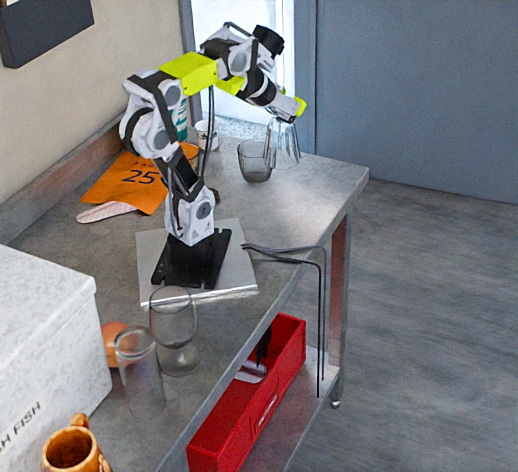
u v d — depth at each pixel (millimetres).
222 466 1688
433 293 2577
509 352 2339
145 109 1182
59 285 1030
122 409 1148
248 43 1226
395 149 3036
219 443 1855
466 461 2024
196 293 1344
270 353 2096
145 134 1166
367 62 2852
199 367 1212
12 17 1346
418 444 2076
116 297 1360
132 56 1771
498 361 2311
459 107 2810
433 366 2306
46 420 1032
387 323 2468
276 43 1295
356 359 2345
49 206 1596
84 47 1603
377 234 2863
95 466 981
